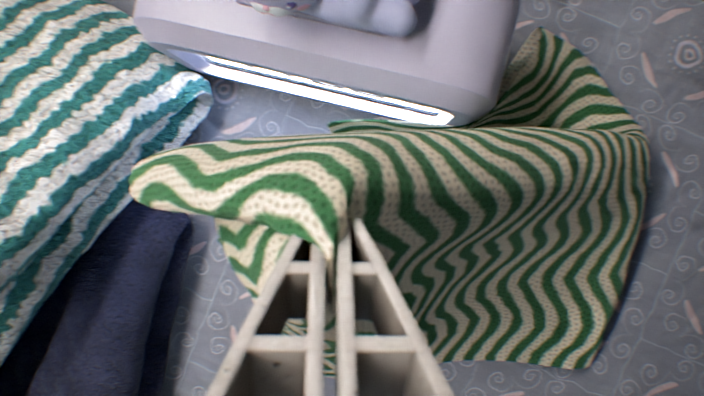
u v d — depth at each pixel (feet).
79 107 0.627
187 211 0.420
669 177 0.780
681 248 0.783
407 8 0.499
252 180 0.351
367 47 0.545
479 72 0.548
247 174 0.361
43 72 0.635
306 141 0.409
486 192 0.440
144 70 0.683
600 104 0.766
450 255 0.545
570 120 0.774
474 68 0.545
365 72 0.552
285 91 0.760
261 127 0.816
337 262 0.289
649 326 0.789
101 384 0.707
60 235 0.665
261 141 0.435
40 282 0.665
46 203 0.583
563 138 0.551
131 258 0.721
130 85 0.663
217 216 0.381
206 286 0.830
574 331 0.757
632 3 0.776
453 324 0.749
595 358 0.796
